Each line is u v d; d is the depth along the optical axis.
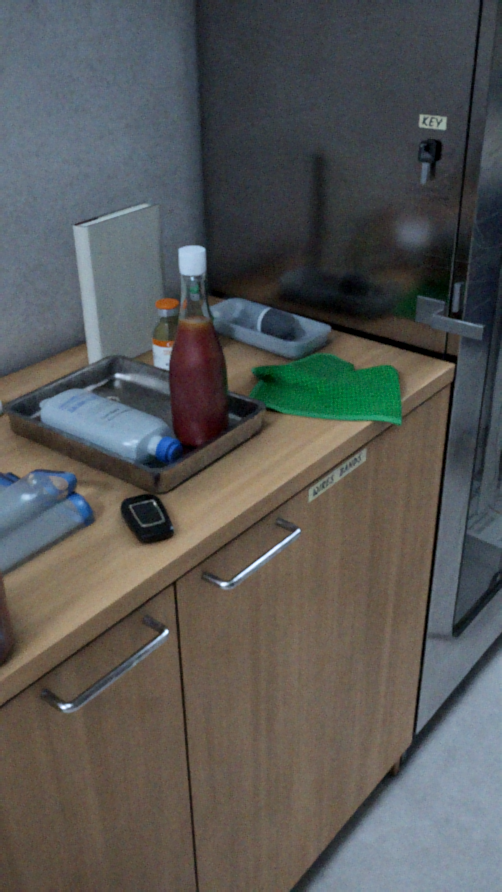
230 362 1.303
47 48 1.172
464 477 1.465
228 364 1.296
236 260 1.498
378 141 1.236
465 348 1.302
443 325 1.249
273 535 1.033
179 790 1.045
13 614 0.817
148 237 1.269
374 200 1.278
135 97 1.315
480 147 1.146
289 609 1.122
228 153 1.417
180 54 1.358
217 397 1.044
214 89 1.384
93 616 0.815
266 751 1.198
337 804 1.475
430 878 1.546
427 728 1.840
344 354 1.321
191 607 0.944
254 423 1.094
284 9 1.248
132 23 1.268
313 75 1.260
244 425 1.066
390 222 1.275
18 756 0.797
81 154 1.269
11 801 0.809
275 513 1.021
